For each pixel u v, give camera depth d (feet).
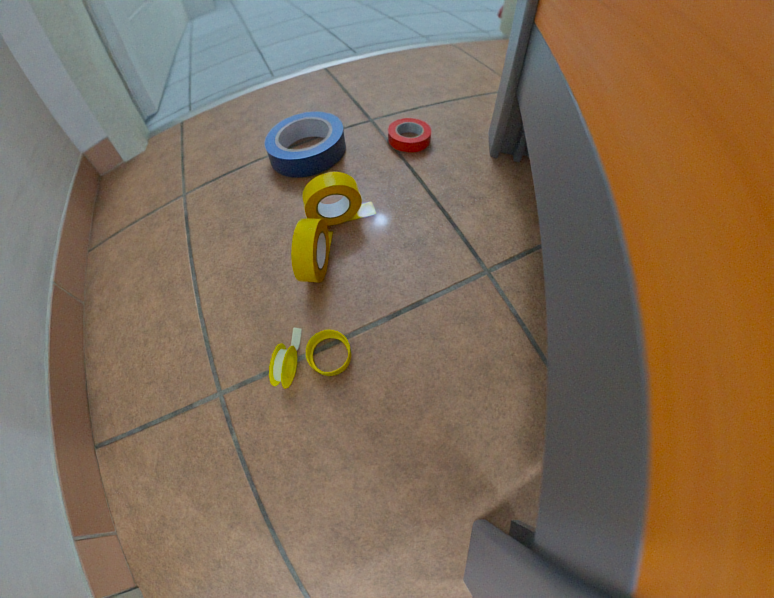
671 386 0.292
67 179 1.250
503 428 1.005
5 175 0.733
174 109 1.908
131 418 0.988
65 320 1.015
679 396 0.275
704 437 0.220
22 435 0.584
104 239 1.376
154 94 1.839
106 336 1.134
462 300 1.207
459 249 1.304
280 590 0.759
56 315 0.960
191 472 0.921
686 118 0.271
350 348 1.130
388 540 0.852
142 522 0.814
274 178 1.494
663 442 0.282
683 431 0.254
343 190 1.193
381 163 1.522
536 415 1.019
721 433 0.198
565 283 0.660
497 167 1.519
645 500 0.280
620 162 0.446
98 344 1.116
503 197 1.430
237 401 1.042
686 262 0.292
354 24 2.461
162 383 1.058
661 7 0.258
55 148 1.139
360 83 1.886
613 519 0.324
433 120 1.685
